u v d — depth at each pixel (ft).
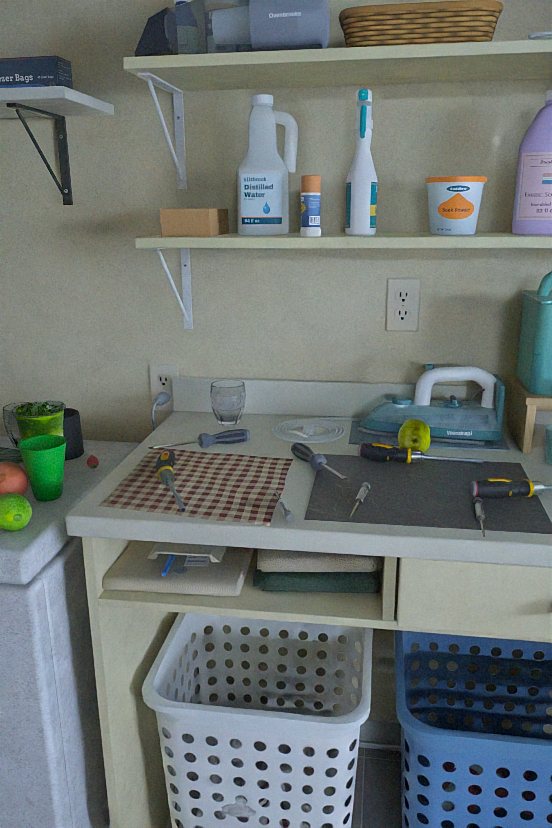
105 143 4.848
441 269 4.749
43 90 4.039
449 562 3.289
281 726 4.039
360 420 5.017
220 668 5.359
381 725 5.869
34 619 3.586
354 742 5.186
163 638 4.951
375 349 4.980
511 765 3.885
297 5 3.727
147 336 5.216
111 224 5.009
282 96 4.583
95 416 5.477
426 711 5.179
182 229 4.262
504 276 4.700
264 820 4.359
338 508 3.534
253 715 3.994
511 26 4.266
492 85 4.376
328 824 4.782
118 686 4.092
